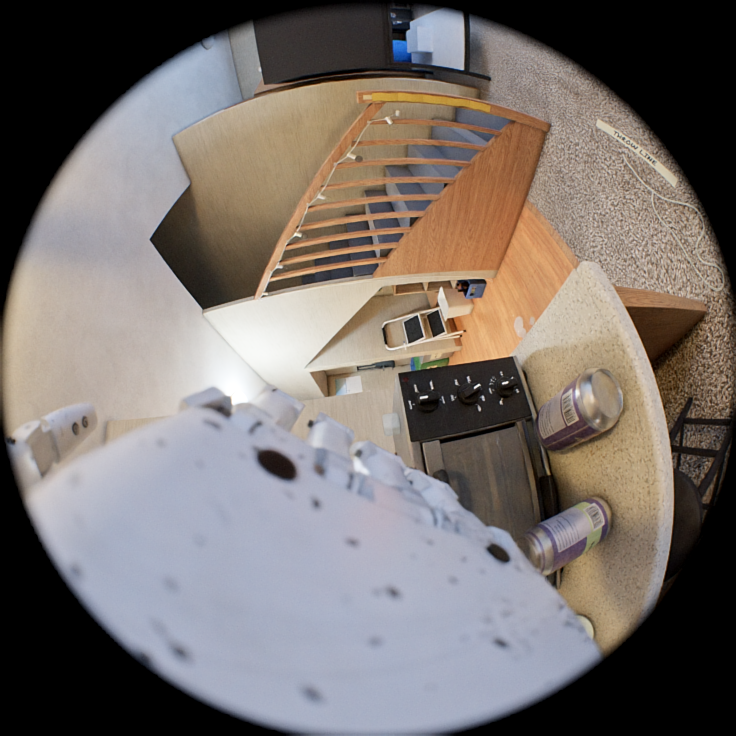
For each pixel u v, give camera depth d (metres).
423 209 1.462
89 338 0.692
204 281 2.595
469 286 2.186
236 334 2.228
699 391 0.325
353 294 2.021
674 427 0.343
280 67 0.681
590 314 0.219
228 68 1.110
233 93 1.577
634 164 0.328
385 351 3.101
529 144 0.850
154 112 0.580
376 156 1.677
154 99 0.473
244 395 2.376
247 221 2.056
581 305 0.232
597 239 0.792
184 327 1.604
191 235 1.974
